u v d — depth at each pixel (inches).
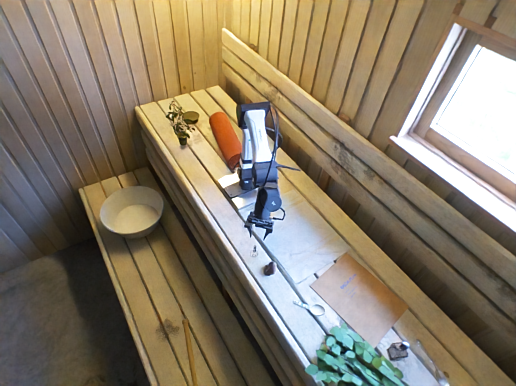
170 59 68.74
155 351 54.80
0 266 80.98
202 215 53.78
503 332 37.59
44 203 75.98
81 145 70.90
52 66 57.94
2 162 64.22
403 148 41.07
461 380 38.56
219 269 59.38
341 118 48.52
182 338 56.47
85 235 89.53
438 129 40.36
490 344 41.85
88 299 79.69
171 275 64.22
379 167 44.48
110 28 58.68
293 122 61.53
